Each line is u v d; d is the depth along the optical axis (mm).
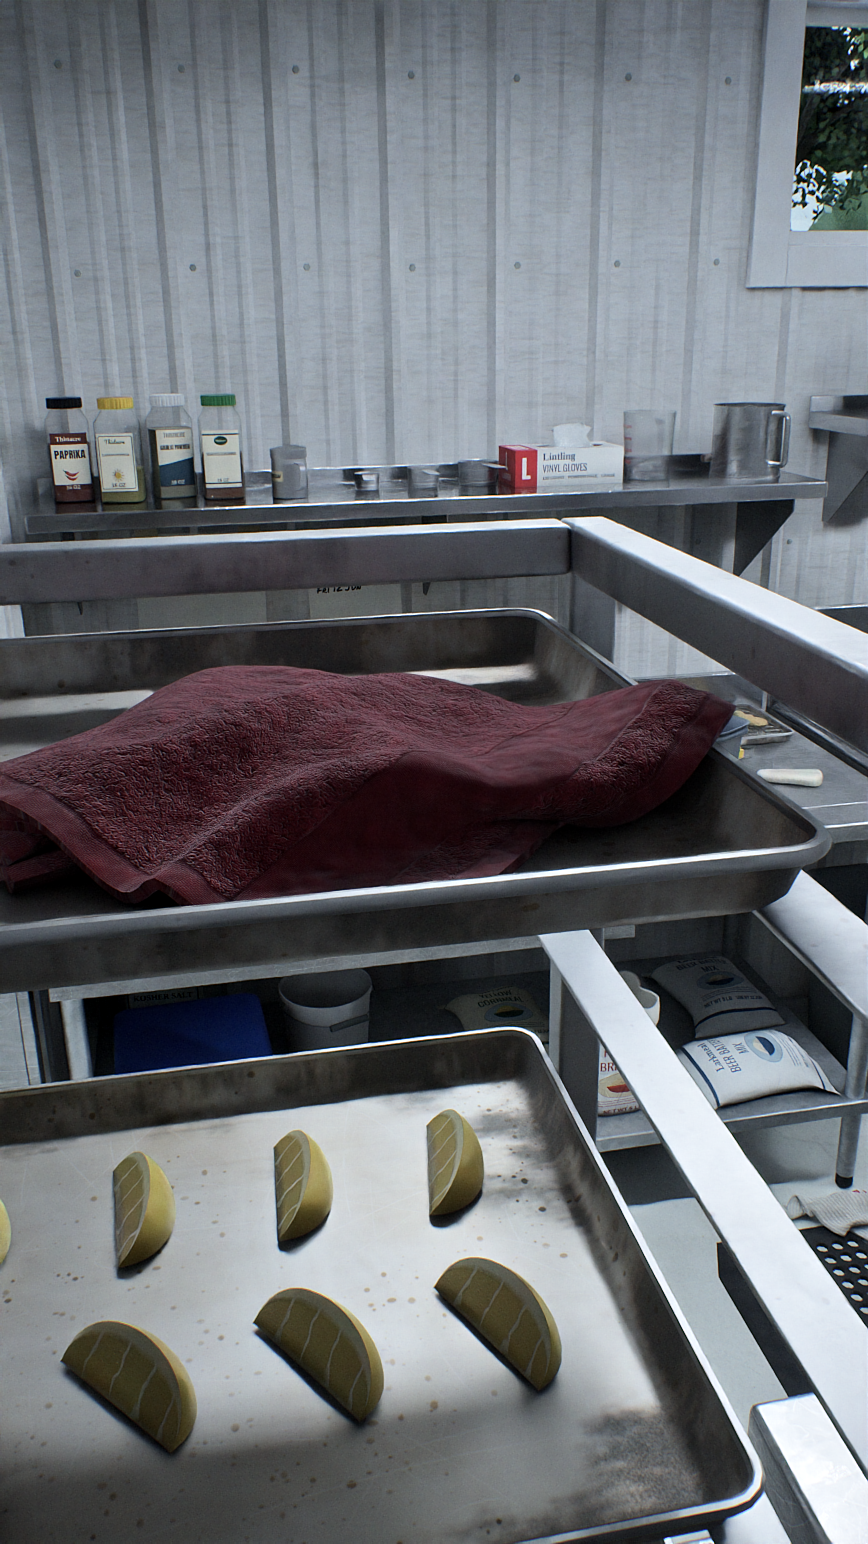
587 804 420
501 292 2672
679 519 2934
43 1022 2412
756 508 2843
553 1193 639
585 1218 618
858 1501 693
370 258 2611
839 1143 2752
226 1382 528
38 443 2601
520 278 2686
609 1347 543
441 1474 485
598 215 2661
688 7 2571
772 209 2720
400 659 642
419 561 603
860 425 2683
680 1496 474
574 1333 551
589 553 591
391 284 2622
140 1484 482
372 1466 488
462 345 2705
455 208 2609
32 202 2452
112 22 2375
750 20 2600
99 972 332
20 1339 552
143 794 406
